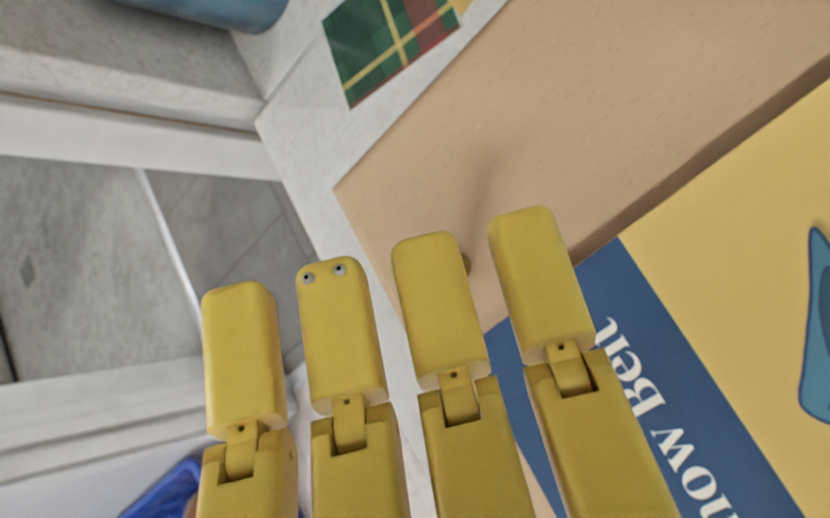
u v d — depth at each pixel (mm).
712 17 270
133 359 2226
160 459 1558
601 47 299
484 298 338
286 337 1771
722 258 249
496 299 334
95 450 1338
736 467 247
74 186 2447
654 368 265
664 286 262
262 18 419
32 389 1495
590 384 118
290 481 121
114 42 372
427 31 356
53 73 342
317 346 128
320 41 405
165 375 1737
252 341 131
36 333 2653
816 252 230
